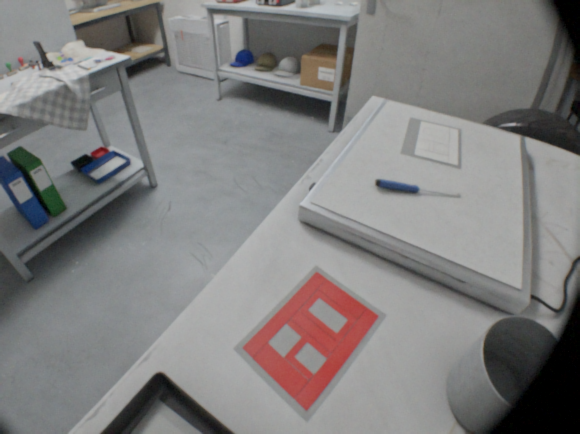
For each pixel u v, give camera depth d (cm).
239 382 31.9
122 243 161.6
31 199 142.8
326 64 216.9
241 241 158.7
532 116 117.0
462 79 153.8
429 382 30.1
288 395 30.5
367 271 41.8
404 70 170.1
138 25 389.3
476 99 154.4
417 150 57.2
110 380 108.4
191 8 324.2
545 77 130.8
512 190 47.2
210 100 295.0
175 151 228.4
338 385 30.9
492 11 128.9
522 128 115.5
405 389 29.9
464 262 37.5
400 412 28.2
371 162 55.2
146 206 183.2
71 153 234.6
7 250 129.8
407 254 40.1
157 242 161.1
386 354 33.0
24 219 156.1
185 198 186.9
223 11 237.4
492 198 46.1
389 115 68.4
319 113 263.0
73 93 128.1
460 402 25.8
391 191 48.9
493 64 140.8
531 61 128.7
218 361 33.7
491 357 30.5
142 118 273.3
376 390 30.2
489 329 26.7
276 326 36.5
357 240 44.3
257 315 37.9
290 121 254.7
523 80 135.4
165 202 185.1
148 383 29.5
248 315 37.9
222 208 178.5
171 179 202.3
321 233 47.6
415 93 173.1
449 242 40.2
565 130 106.3
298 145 226.0
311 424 28.2
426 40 154.7
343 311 37.5
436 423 26.8
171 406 29.9
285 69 252.9
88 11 288.8
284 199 54.0
